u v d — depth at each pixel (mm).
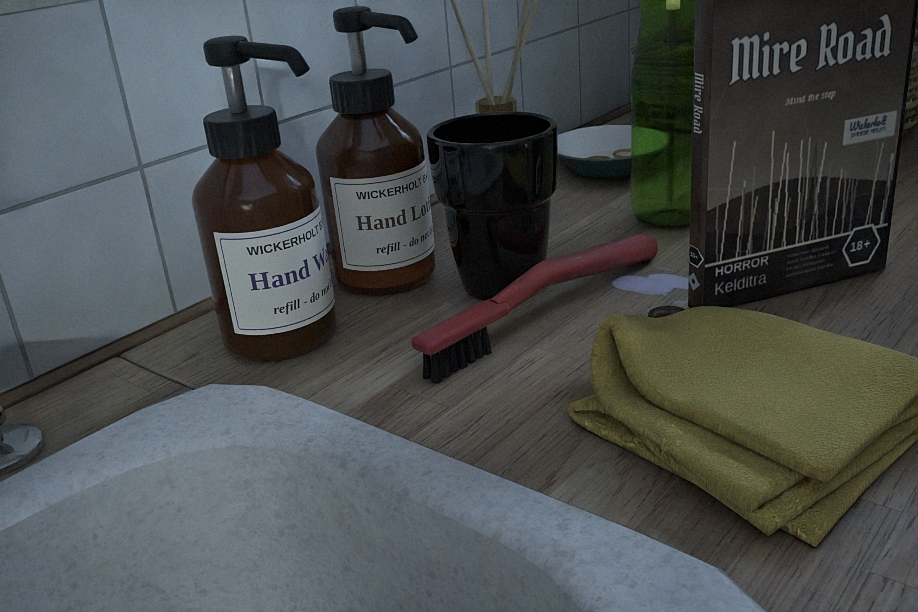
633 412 408
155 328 583
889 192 547
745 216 519
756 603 318
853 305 532
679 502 384
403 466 403
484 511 371
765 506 360
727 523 369
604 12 930
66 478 418
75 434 475
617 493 393
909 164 750
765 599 330
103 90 528
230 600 459
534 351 514
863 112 518
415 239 590
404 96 726
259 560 455
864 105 517
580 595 326
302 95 644
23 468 450
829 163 524
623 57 979
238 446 437
